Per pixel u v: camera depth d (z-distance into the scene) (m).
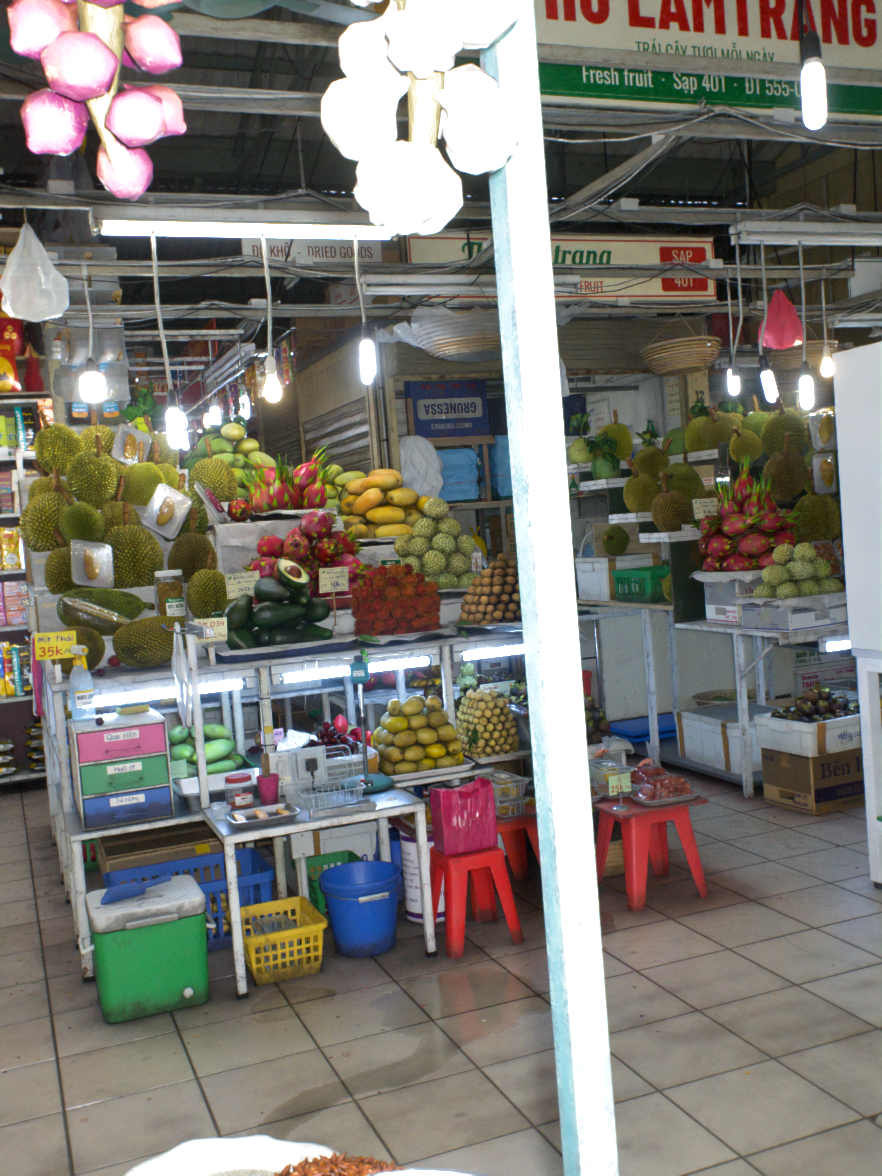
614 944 3.425
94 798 3.474
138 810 3.521
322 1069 2.776
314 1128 2.505
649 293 7.757
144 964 3.157
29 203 4.323
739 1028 2.820
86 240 7.053
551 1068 2.691
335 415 8.729
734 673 6.912
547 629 0.757
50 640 3.722
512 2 0.628
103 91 0.558
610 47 3.965
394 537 4.964
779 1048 2.703
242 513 4.758
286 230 4.645
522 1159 2.321
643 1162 2.278
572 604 0.764
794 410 5.911
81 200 4.389
